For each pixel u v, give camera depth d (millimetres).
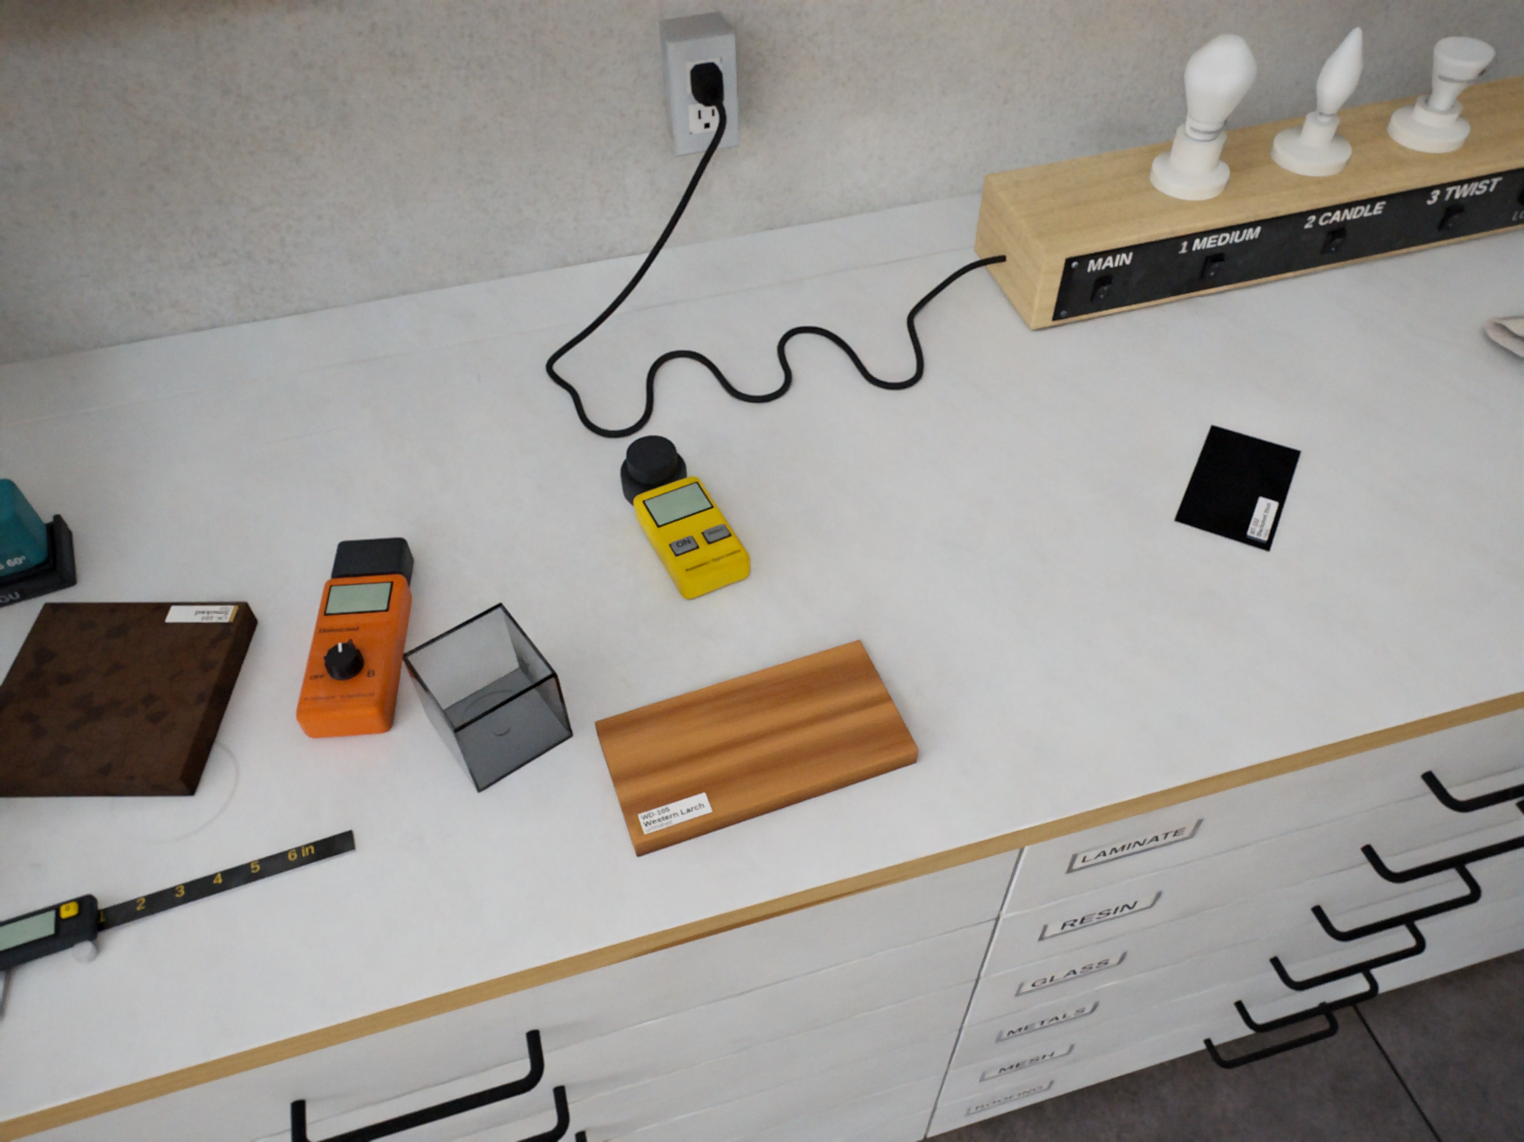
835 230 1224
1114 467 988
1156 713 827
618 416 1040
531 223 1145
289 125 1012
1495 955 1524
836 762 783
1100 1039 1283
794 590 905
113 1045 689
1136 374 1066
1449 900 1134
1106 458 995
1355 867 1077
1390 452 994
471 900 743
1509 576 903
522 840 770
